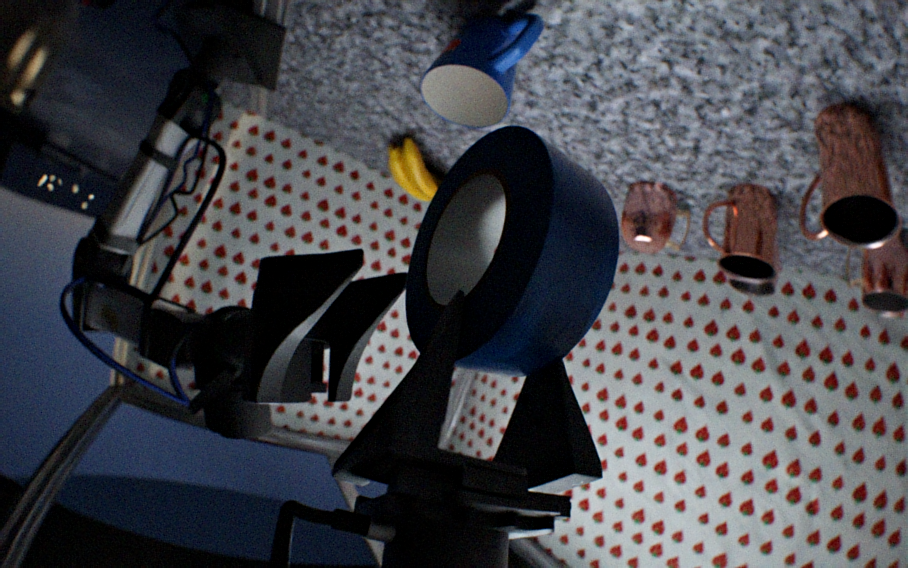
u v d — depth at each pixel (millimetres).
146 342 266
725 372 481
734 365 469
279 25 283
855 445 228
